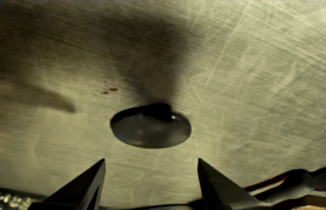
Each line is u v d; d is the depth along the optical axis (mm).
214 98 229
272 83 213
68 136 280
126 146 294
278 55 190
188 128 253
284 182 344
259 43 183
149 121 243
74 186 188
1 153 313
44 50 190
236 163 323
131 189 391
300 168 334
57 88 221
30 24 172
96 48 188
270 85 215
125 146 294
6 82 216
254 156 309
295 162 321
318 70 201
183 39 181
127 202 436
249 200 175
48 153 310
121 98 231
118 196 414
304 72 203
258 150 298
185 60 196
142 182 370
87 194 185
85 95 228
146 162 323
